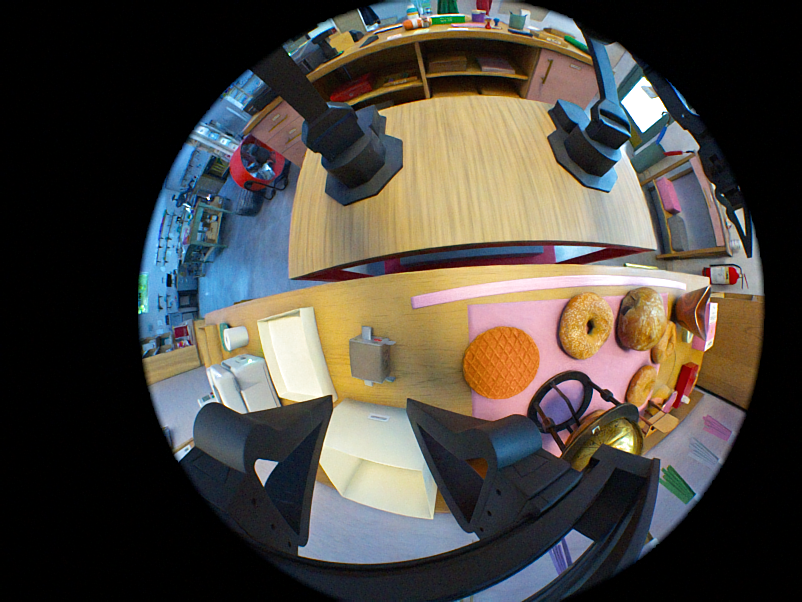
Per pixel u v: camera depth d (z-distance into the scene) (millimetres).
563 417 212
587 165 239
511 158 278
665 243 888
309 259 323
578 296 181
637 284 185
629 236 273
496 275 200
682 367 179
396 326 212
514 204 290
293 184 1086
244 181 607
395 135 284
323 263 321
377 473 209
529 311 201
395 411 213
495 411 215
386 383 221
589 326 197
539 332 202
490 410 216
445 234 303
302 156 638
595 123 144
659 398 178
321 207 310
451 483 51
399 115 276
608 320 169
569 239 289
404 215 303
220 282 1296
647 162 644
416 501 164
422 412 76
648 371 175
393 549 95
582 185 272
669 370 190
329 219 312
